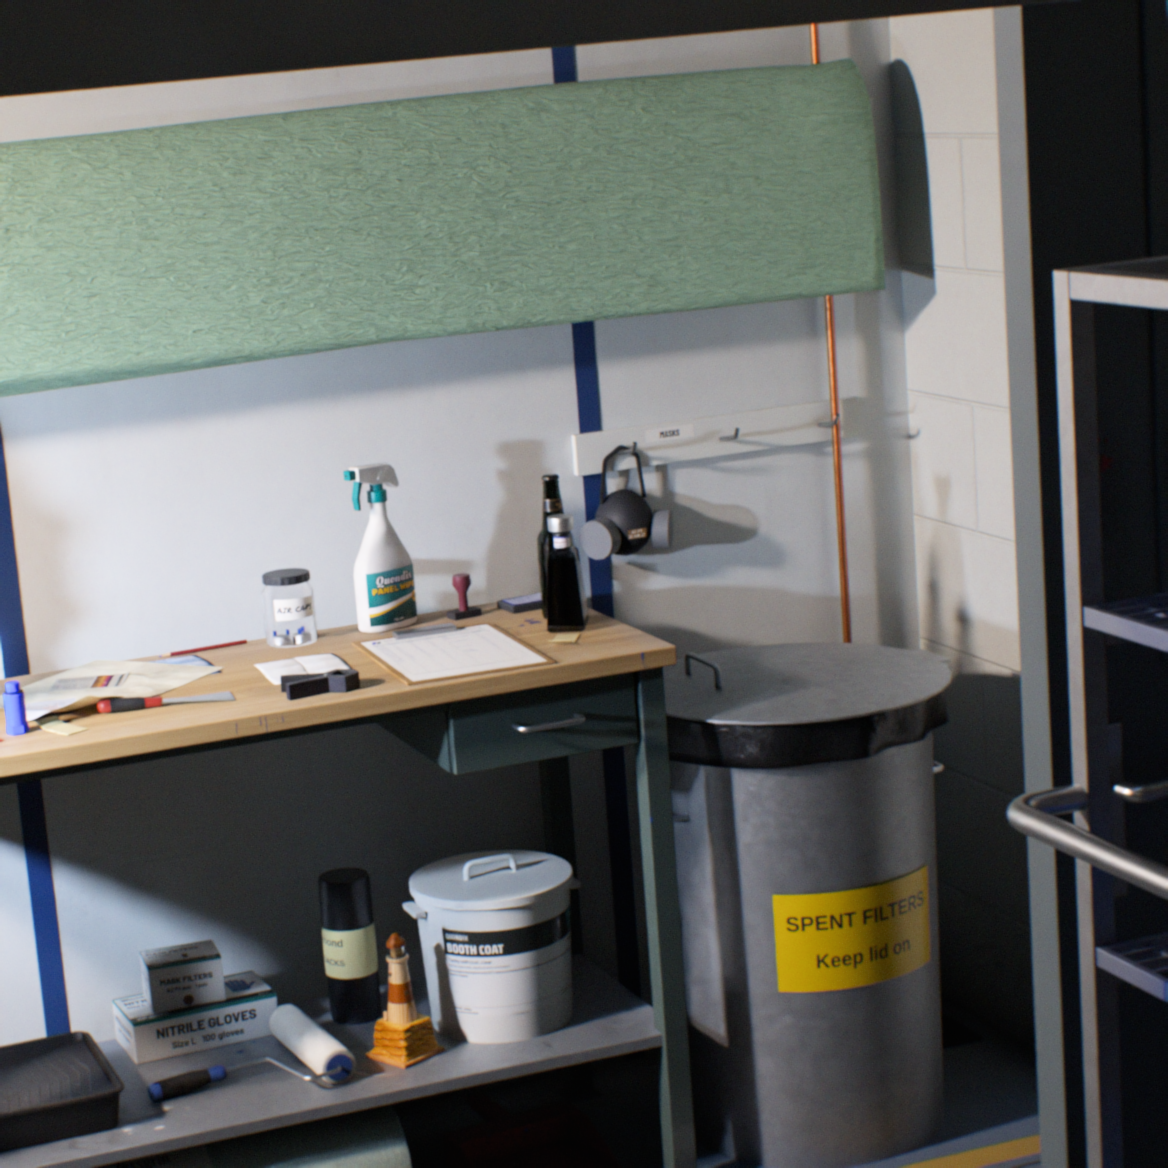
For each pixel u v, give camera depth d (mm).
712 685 4190
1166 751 2678
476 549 4483
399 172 4232
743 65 4502
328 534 4395
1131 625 2299
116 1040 4311
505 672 3930
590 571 4554
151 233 4102
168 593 4323
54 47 495
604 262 4355
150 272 4105
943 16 4406
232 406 4309
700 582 4626
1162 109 2558
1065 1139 2698
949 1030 4721
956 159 4431
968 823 4709
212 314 4144
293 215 4175
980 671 4594
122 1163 3956
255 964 4471
